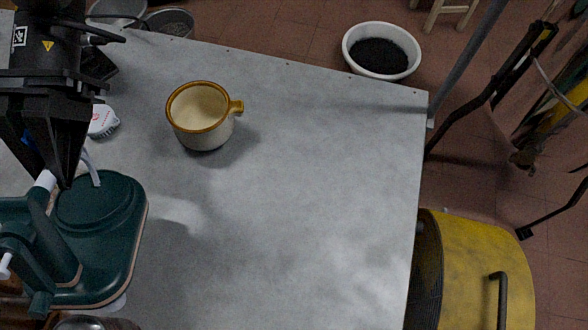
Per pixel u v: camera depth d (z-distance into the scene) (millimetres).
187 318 452
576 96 763
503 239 730
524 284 631
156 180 549
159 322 448
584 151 857
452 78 530
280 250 498
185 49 689
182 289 470
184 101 565
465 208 1373
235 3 1961
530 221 1345
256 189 544
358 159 572
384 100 632
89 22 732
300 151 578
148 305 458
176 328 445
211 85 543
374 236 510
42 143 275
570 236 1312
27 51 259
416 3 1922
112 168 558
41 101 258
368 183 551
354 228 515
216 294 468
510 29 1912
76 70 295
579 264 1254
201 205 530
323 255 495
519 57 889
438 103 587
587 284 1213
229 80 651
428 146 1404
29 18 255
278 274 482
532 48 869
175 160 567
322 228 515
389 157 575
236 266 486
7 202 245
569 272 1240
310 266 488
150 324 446
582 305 1174
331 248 500
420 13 1947
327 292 471
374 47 1723
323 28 1865
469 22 1925
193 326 447
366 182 552
